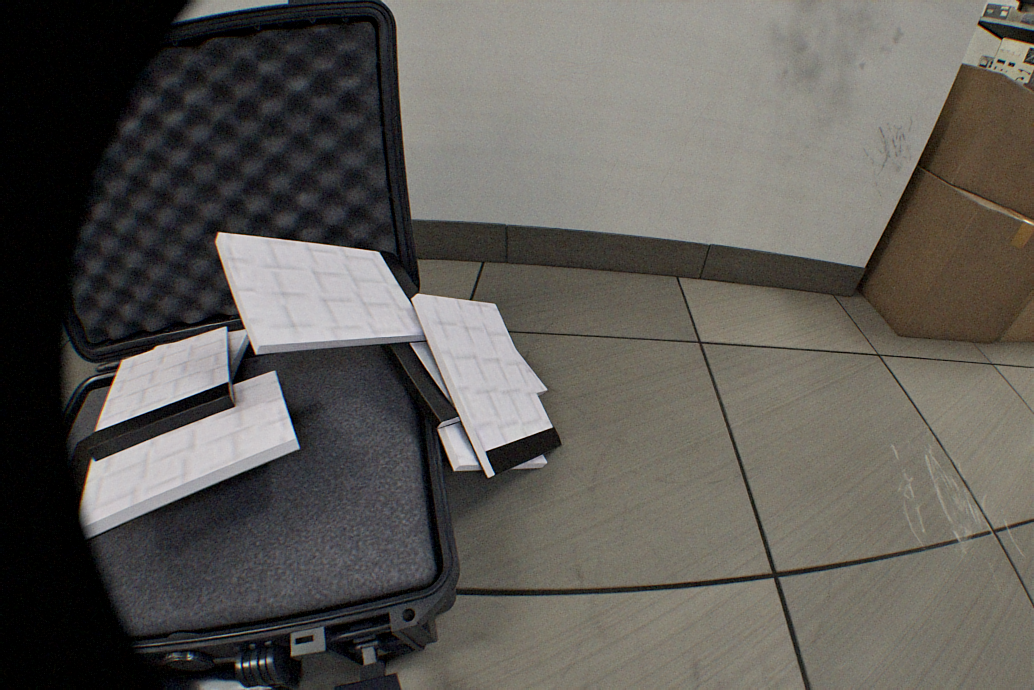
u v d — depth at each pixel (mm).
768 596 345
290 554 228
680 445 458
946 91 528
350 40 285
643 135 559
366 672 202
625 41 469
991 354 767
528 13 431
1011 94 481
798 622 330
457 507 358
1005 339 819
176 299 304
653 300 662
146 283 284
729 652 305
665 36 469
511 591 316
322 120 306
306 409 312
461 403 326
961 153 566
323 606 218
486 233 628
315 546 237
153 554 192
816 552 385
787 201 653
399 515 268
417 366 326
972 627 335
